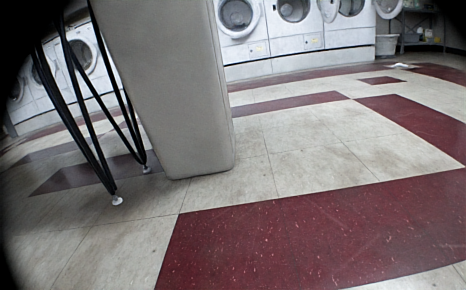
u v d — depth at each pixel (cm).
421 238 45.6
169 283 47.1
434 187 58.2
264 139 105.6
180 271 49.4
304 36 261.6
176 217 66.2
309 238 51.5
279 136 105.7
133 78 63.6
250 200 67.4
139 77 63.7
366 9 244.3
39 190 101.9
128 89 65.5
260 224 58.0
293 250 49.4
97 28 62.3
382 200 57.9
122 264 53.5
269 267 46.8
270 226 56.8
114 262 54.4
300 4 278.4
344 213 56.4
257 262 48.3
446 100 116.3
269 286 43.1
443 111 102.9
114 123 81.6
